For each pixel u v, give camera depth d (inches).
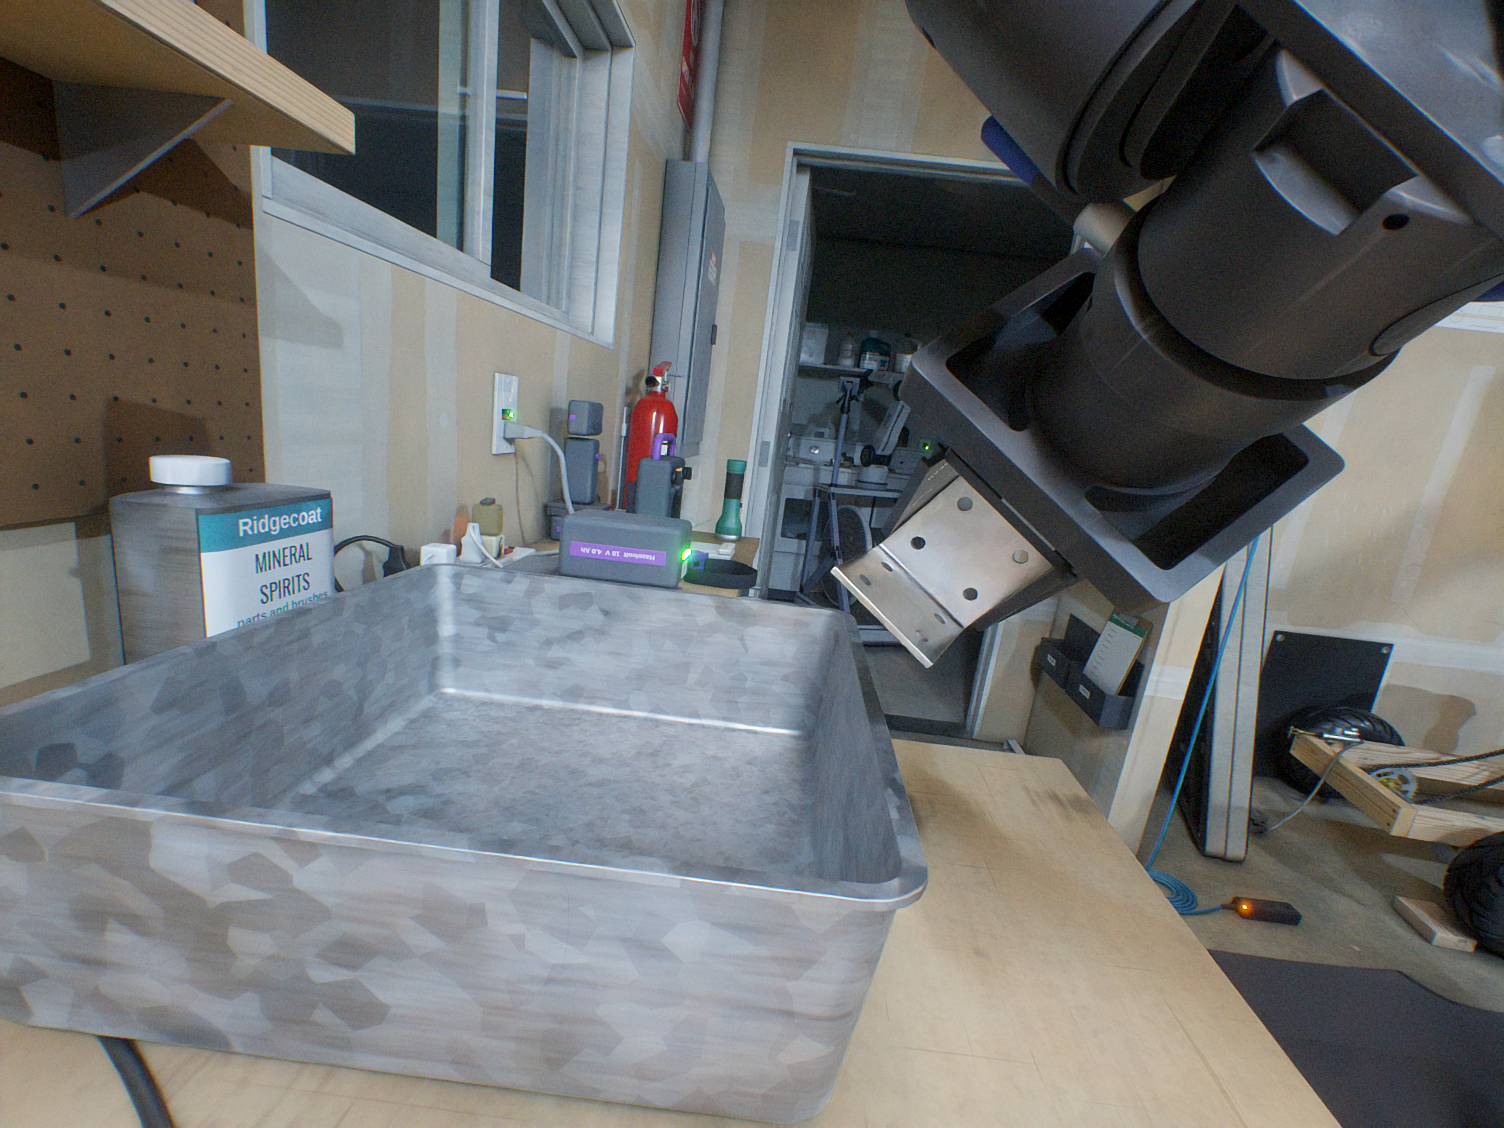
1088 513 7.61
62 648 17.03
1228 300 5.17
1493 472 93.41
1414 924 72.03
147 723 11.89
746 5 84.61
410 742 18.60
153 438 17.62
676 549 26.40
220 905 8.71
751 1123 9.68
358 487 27.59
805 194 94.51
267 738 14.69
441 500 34.19
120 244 16.11
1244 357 5.47
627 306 61.66
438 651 21.48
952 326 185.64
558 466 49.99
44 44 12.57
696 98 72.01
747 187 89.46
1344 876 80.22
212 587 15.98
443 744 18.70
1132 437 6.89
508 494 42.03
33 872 8.70
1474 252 4.20
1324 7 4.17
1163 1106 10.63
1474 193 3.94
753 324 93.47
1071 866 16.58
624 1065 9.20
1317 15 4.15
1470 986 64.36
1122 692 78.09
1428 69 4.05
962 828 17.70
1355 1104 50.50
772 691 21.56
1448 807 101.08
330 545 19.70
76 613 17.24
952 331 8.22
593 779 17.80
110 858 8.57
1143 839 83.39
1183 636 72.13
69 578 16.95
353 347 26.10
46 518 15.37
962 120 86.45
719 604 21.19
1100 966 13.42
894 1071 10.72
